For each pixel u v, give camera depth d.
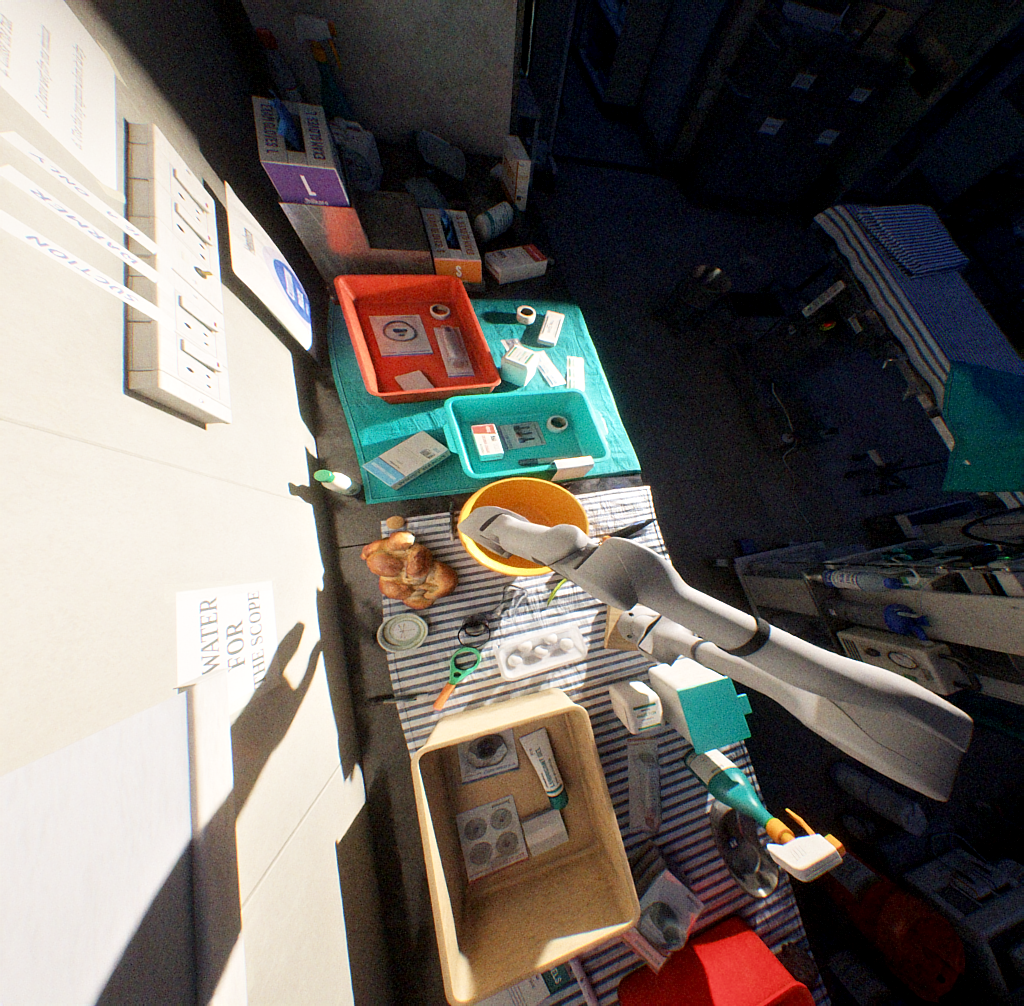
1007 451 1.058
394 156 0.879
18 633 0.182
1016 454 1.045
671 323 2.087
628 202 2.351
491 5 0.695
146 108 0.391
